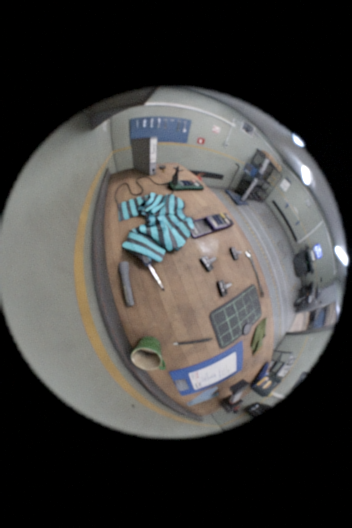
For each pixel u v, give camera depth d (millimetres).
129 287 301
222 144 816
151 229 375
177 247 368
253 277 373
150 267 331
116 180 530
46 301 58
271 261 1531
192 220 407
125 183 505
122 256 352
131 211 415
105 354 136
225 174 1658
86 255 236
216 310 316
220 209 488
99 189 388
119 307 294
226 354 255
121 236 378
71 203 157
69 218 157
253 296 342
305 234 1048
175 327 291
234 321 304
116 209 425
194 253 381
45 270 72
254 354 240
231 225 433
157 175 563
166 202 424
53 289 84
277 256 1618
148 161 449
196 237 399
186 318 304
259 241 1648
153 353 249
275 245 1729
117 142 539
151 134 589
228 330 292
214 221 411
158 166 635
